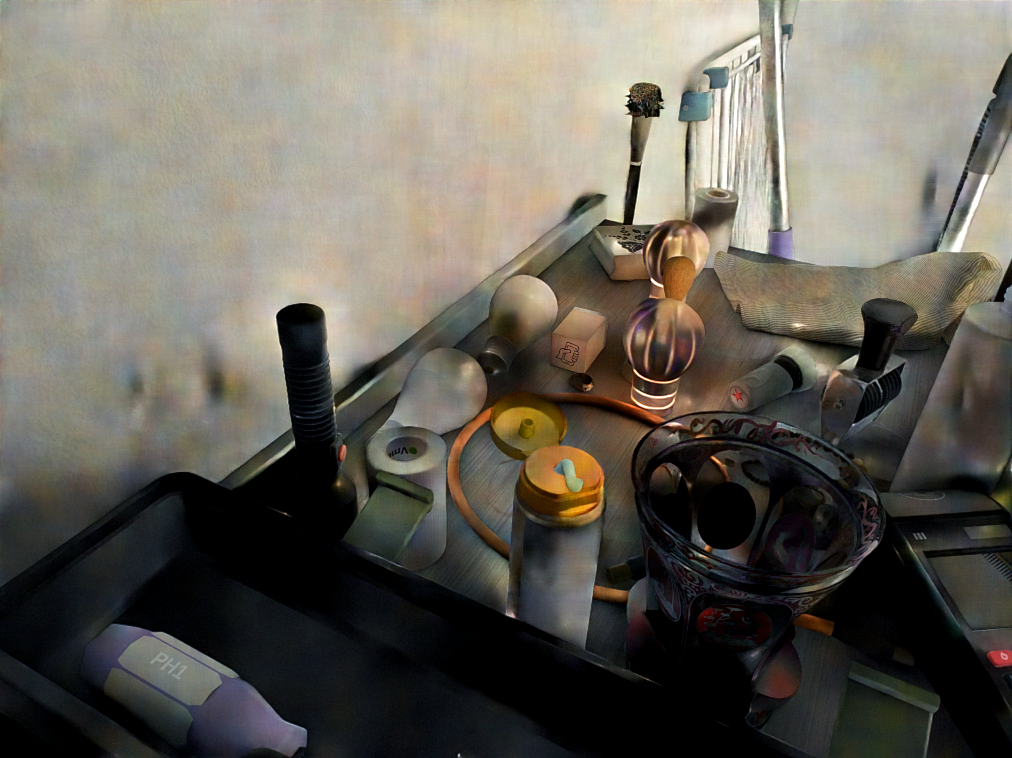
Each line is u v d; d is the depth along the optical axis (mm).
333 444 428
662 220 1240
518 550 313
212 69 372
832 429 548
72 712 259
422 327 630
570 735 289
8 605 295
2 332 317
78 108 318
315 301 494
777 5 877
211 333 420
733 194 794
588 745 286
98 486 383
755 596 292
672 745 263
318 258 484
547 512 294
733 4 1242
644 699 270
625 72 886
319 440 421
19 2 288
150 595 341
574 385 609
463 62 570
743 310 702
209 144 383
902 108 1542
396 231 554
